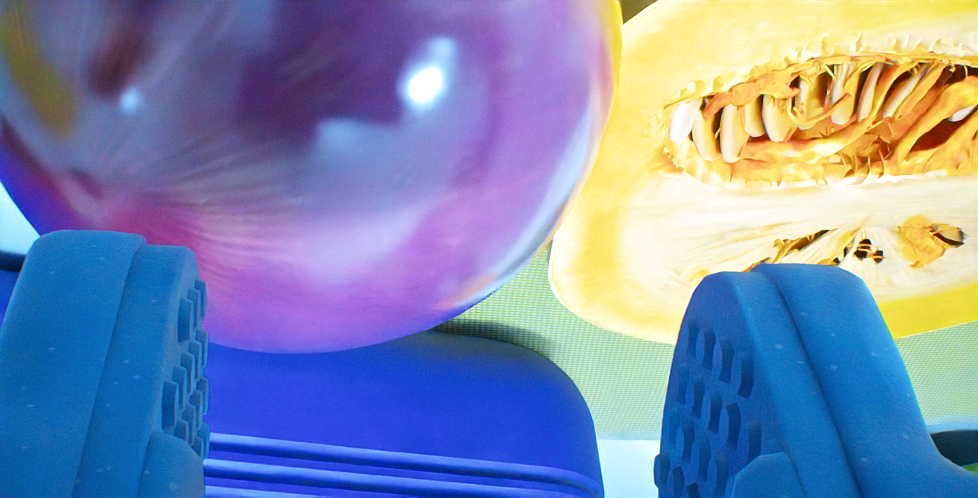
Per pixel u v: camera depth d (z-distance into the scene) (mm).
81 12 137
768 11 179
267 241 144
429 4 137
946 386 448
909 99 207
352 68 136
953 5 180
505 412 355
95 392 80
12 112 146
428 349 358
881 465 80
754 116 209
